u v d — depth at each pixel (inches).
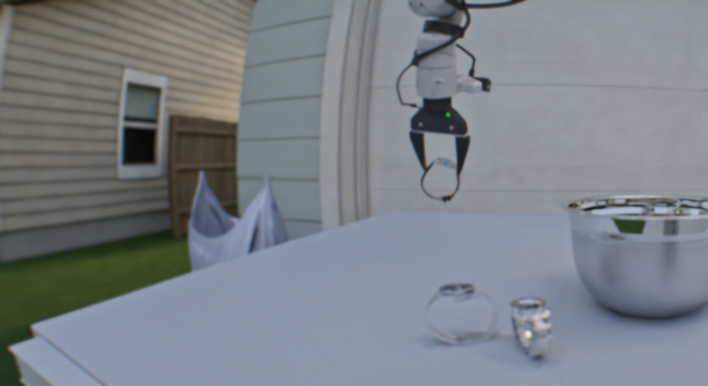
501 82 59.10
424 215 47.72
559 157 60.84
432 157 57.13
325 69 46.80
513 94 59.49
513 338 14.96
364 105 54.17
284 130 46.13
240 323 10.33
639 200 24.90
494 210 59.23
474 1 57.82
